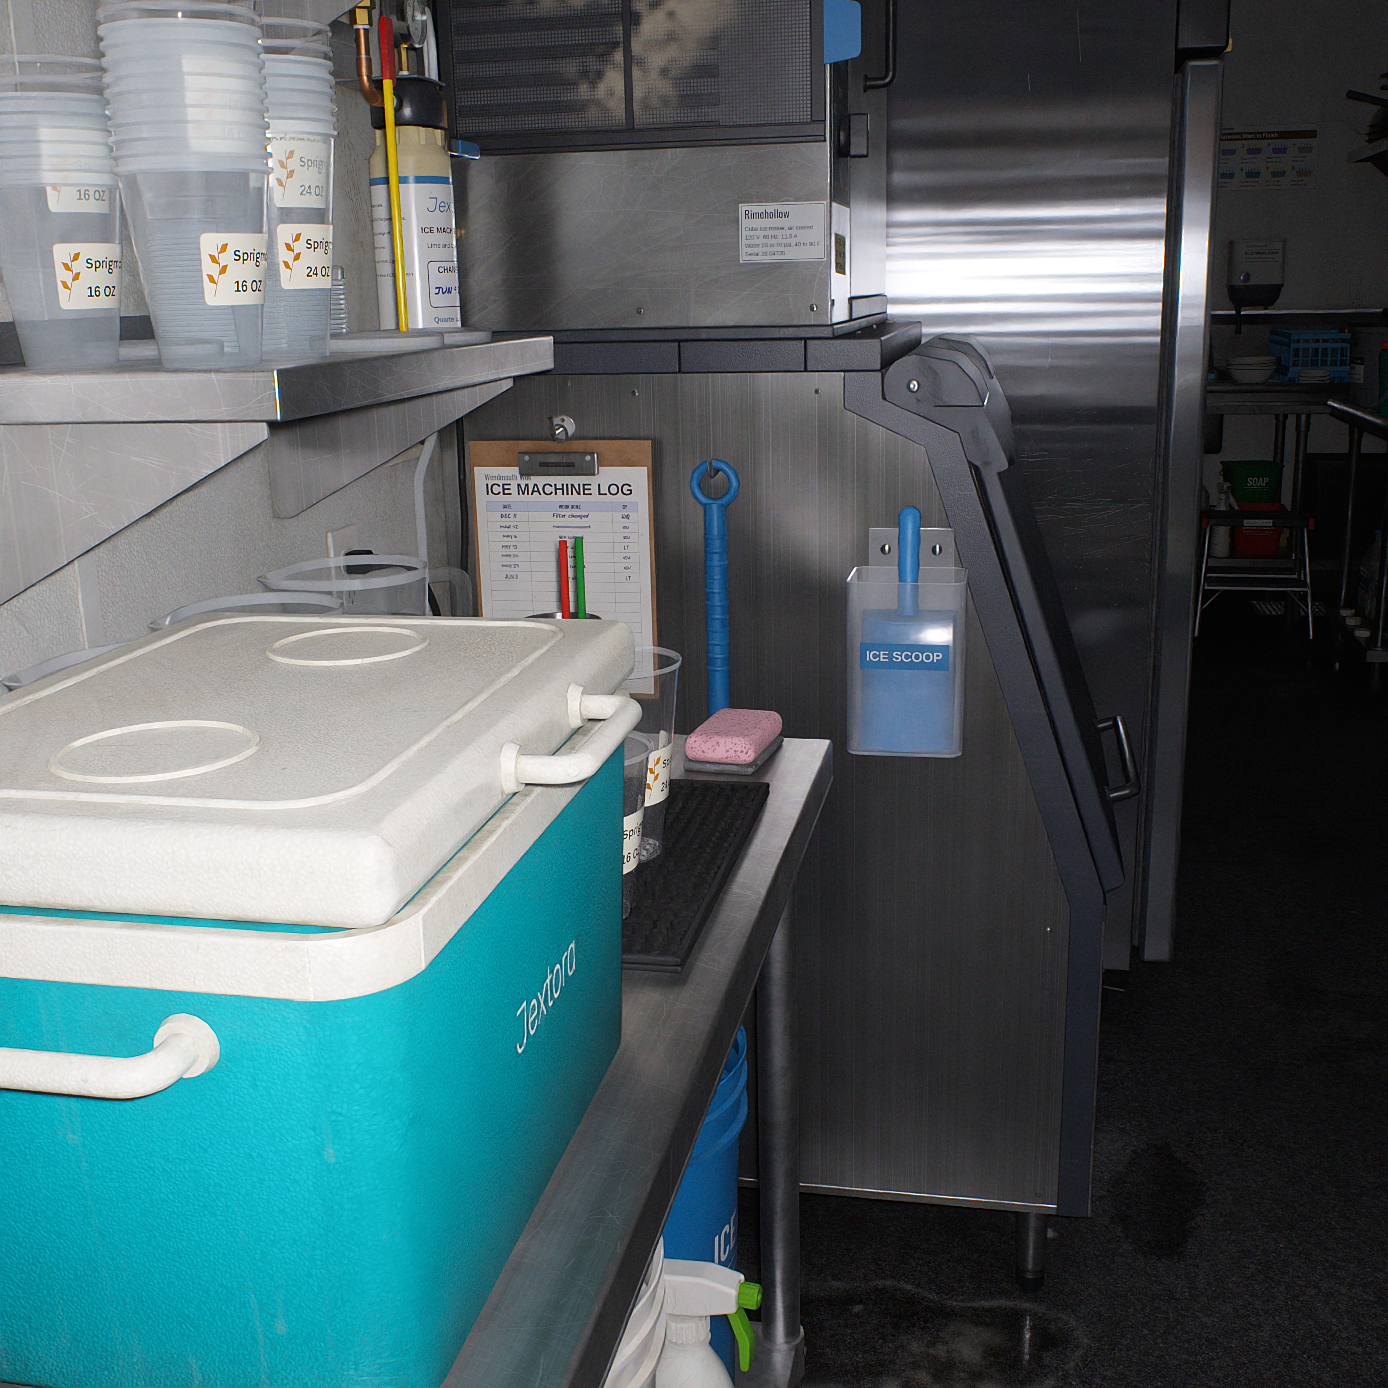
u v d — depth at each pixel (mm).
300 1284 579
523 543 1888
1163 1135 2461
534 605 1905
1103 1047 2750
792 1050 1534
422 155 1580
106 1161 580
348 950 536
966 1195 2023
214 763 605
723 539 1827
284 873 529
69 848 545
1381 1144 2416
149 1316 599
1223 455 6565
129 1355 607
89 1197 587
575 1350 645
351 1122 558
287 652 800
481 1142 648
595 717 741
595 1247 715
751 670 1899
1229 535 5960
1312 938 3178
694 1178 1363
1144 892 2703
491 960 646
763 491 1840
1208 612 6285
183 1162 573
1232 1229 2211
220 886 535
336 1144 559
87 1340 609
